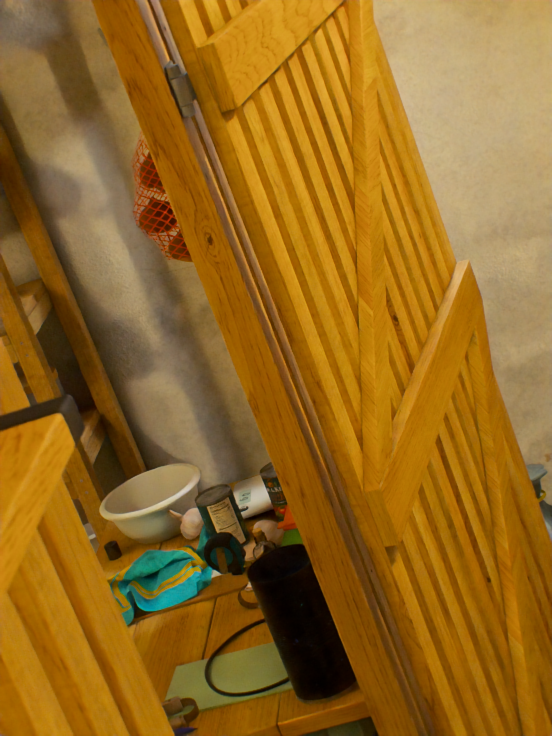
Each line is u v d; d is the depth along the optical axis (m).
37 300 3.621
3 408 1.066
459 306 2.653
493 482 2.627
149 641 2.687
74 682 1.042
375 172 2.382
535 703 2.510
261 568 2.341
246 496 3.055
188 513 2.989
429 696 2.158
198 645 2.613
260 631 2.582
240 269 1.972
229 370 3.790
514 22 3.473
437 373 2.432
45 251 3.668
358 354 2.175
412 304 2.479
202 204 1.943
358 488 2.062
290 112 2.150
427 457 2.280
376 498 2.059
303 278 2.052
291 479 2.057
